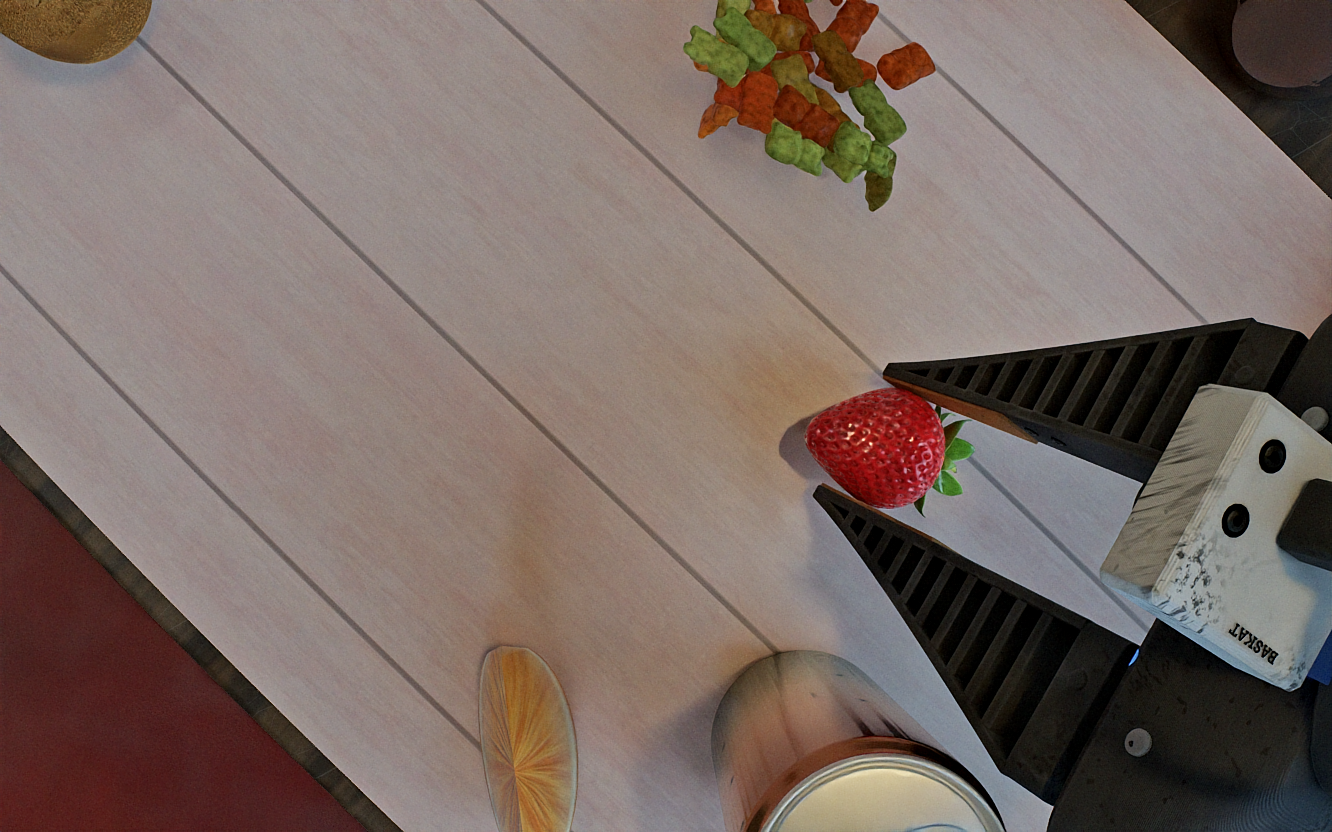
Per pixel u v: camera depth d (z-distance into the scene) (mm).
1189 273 392
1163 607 179
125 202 394
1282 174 393
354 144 395
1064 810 249
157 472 390
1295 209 393
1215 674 236
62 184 395
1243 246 392
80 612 679
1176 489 184
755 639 387
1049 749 263
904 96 395
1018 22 396
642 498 389
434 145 395
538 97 395
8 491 682
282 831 673
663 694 386
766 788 251
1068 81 395
